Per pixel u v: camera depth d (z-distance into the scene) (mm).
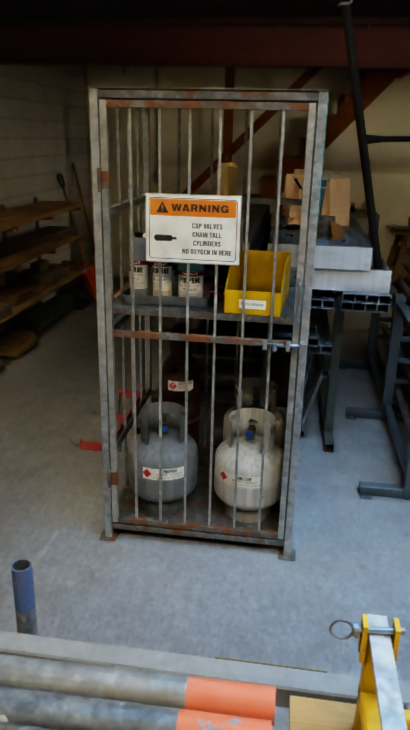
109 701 826
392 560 2613
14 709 816
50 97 6051
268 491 2624
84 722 804
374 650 748
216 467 2687
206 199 2179
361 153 2852
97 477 3191
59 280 5553
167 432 2726
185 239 2236
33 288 5170
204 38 4522
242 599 2372
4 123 5150
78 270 5977
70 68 6516
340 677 926
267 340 2322
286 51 4474
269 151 6949
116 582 2447
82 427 3730
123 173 7256
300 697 877
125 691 850
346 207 3723
